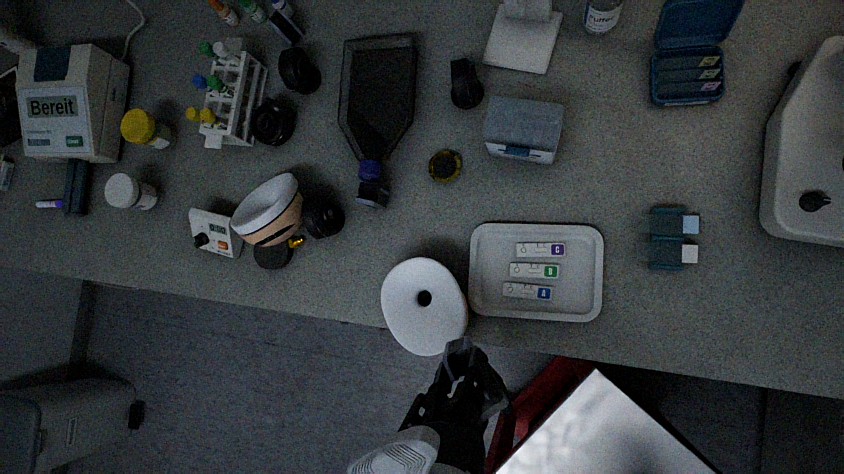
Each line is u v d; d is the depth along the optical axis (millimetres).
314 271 716
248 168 762
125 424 1809
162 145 783
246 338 1751
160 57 829
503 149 614
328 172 725
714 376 569
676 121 605
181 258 780
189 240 779
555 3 659
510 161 655
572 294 617
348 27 739
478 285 647
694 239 588
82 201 823
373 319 685
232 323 1771
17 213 884
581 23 647
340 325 1661
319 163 730
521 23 660
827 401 980
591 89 636
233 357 1758
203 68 803
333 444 1629
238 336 1760
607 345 603
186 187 790
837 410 945
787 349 552
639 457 750
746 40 592
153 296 1874
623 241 609
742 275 570
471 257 645
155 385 1835
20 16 931
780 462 1128
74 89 761
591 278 611
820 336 544
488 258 649
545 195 639
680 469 734
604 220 617
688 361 577
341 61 736
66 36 893
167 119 813
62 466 1886
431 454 331
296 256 726
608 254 612
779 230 532
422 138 691
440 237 671
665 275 593
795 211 517
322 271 713
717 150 590
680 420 1366
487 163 663
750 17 593
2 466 1457
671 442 740
